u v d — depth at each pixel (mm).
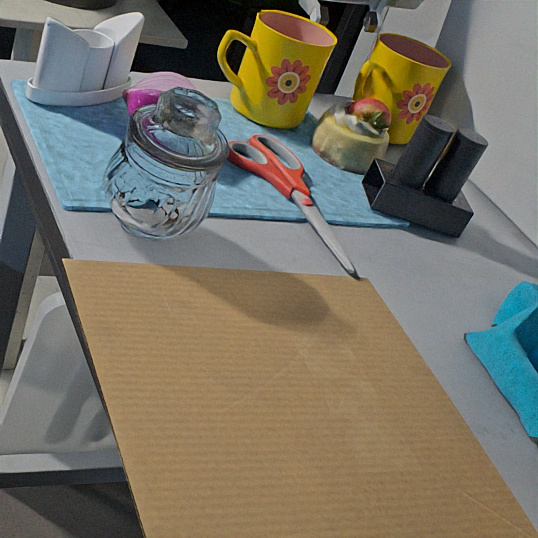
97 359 554
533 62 796
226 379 564
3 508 1423
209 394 549
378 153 837
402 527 491
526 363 600
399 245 759
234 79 872
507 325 622
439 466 539
